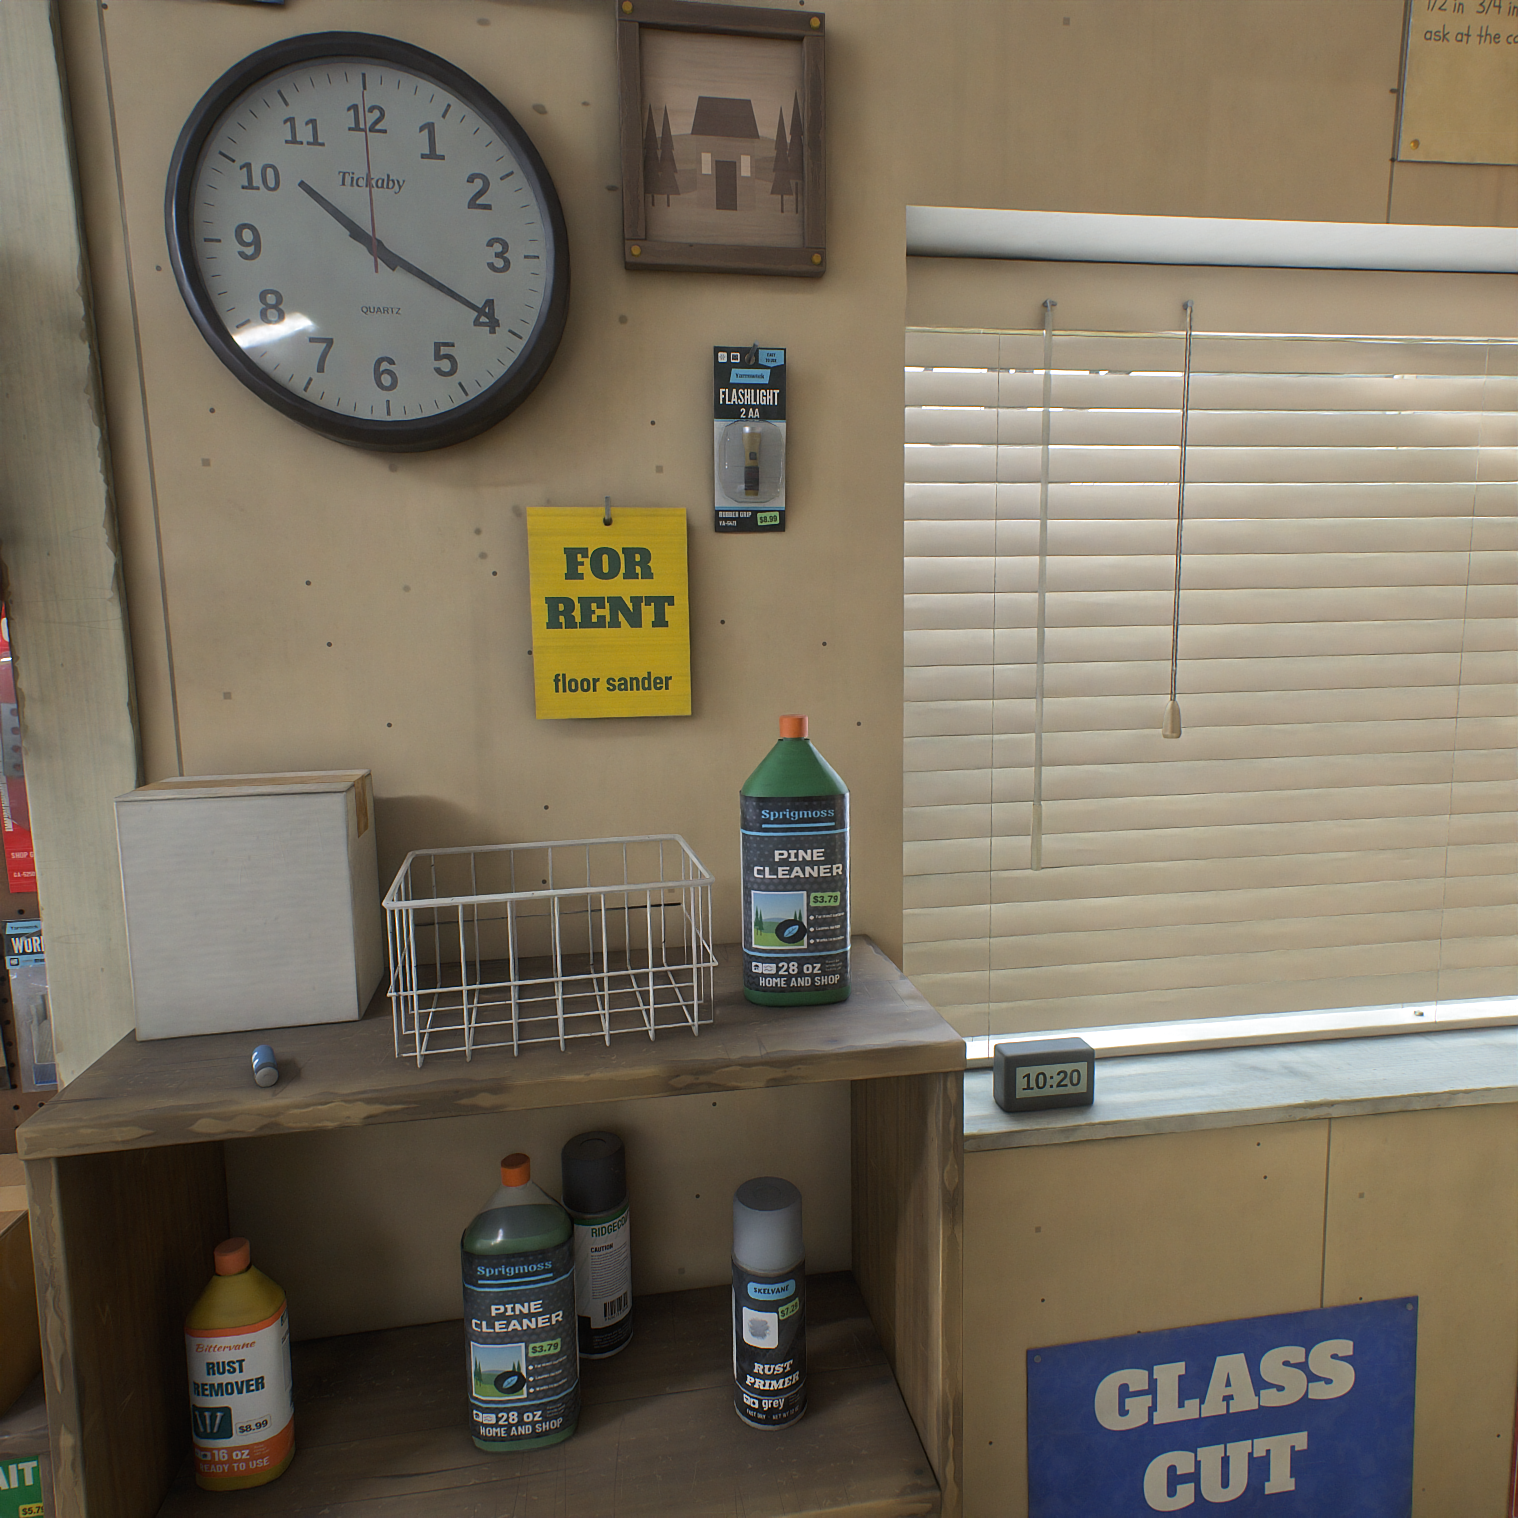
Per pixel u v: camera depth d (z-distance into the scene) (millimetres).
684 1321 1031
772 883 844
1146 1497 1209
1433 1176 1222
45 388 867
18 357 861
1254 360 1215
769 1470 850
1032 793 1235
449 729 970
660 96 920
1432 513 1272
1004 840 1252
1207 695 1273
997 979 1268
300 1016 836
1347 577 1269
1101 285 1141
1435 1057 1278
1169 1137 1157
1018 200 996
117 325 883
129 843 794
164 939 808
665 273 951
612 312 947
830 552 1009
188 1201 899
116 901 927
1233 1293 1197
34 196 849
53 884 916
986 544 1189
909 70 964
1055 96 989
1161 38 999
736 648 1006
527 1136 1034
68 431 873
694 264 933
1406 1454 1263
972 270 1116
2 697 1101
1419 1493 1276
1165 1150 1158
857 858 1054
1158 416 1216
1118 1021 1291
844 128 961
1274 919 1328
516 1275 850
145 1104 706
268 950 825
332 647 944
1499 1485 1294
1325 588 1283
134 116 867
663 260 928
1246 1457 1226
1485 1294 1255
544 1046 787
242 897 816
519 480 952
